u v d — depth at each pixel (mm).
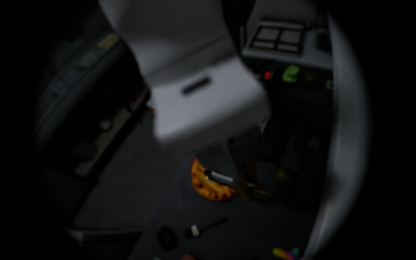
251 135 169
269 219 474
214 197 532
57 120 1095
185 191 584
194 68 104
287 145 589
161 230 499
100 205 1490
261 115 77
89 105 1839
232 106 74
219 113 74
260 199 248
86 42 1550
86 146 1460
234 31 1454
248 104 73
